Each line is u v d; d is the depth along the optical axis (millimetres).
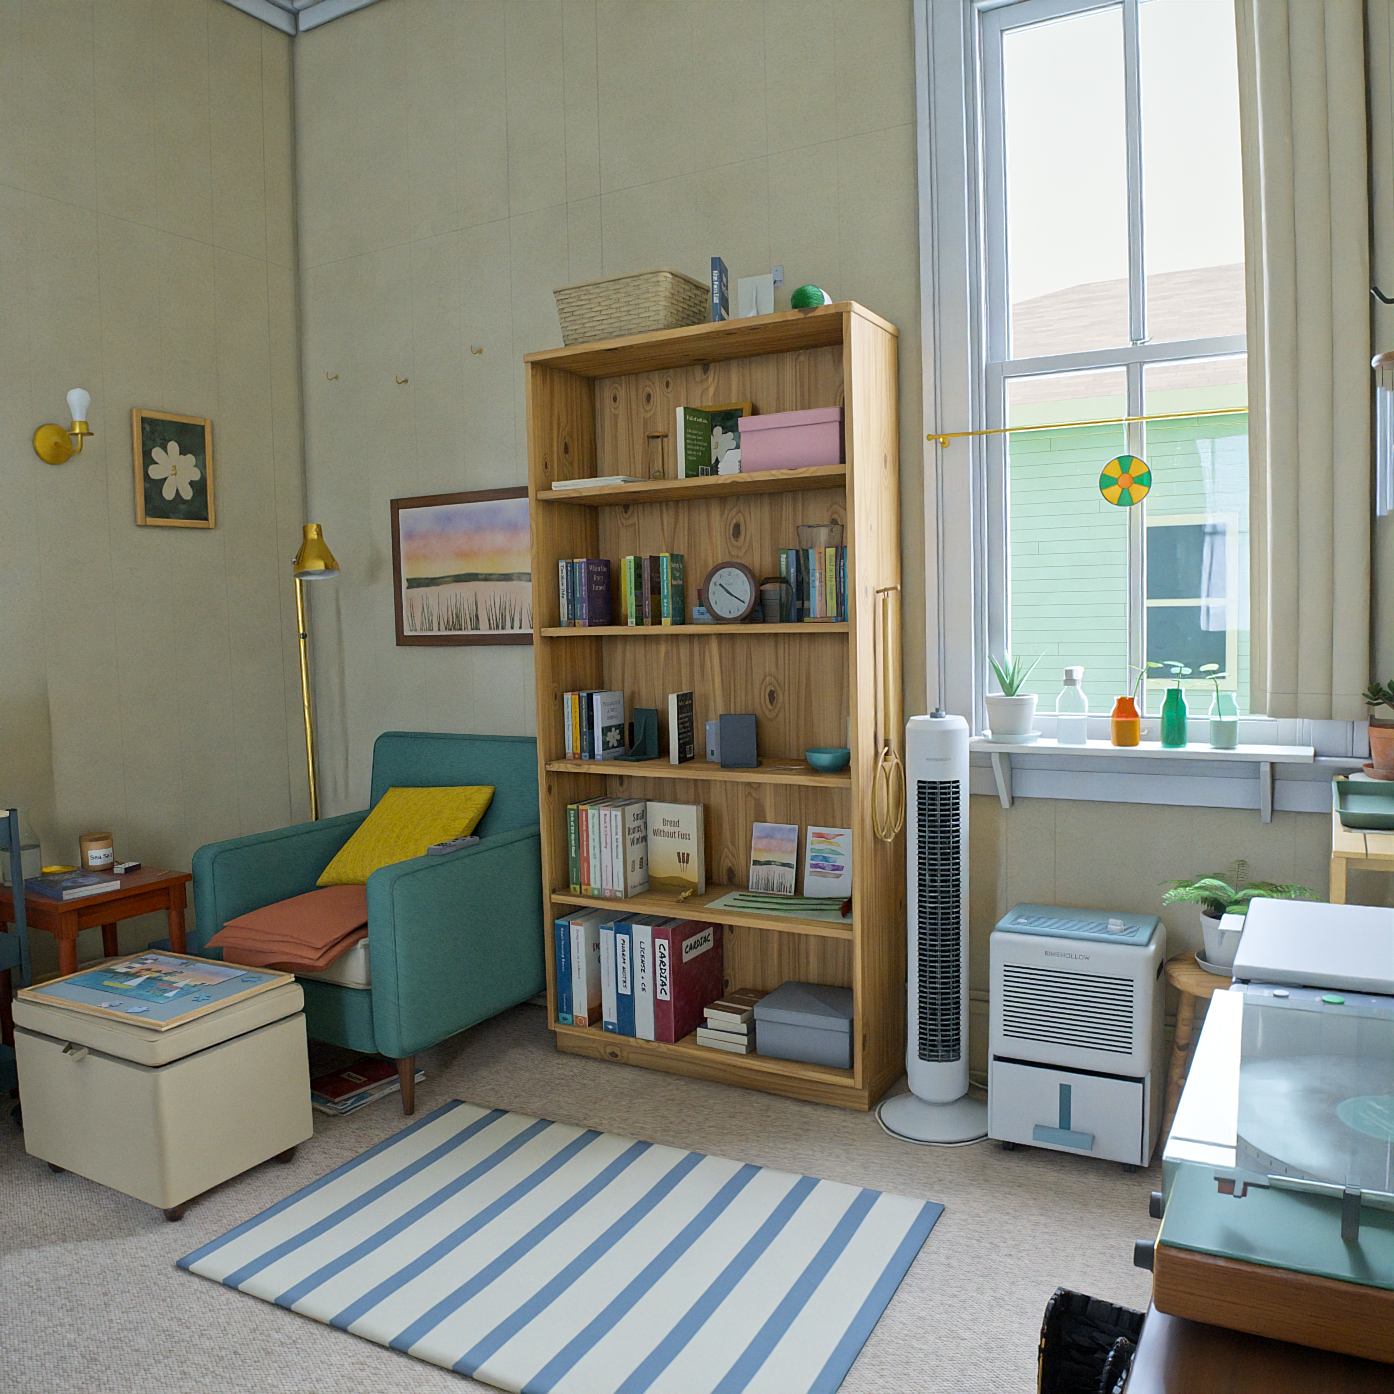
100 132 3071
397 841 3055
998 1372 1698
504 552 3356
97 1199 2270
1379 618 2191
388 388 3547
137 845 3233
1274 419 2209
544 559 2952
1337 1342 767
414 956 2612
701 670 3042
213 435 3433
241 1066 2281
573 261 3177
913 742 2489
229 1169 2254
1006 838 2711
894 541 2718
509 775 3175
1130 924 2344
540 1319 1854
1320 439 2162
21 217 2887
